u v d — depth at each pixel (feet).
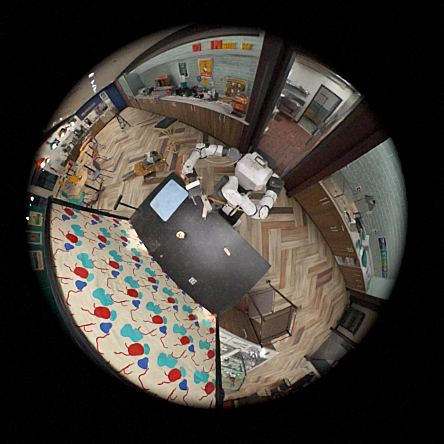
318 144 2.627
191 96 5.085
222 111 4.310
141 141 7.457
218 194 1.626
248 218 5.909
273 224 5.843
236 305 4.826
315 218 5.256
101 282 0.890
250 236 5.704
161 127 4.412
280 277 5.154
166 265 2.970
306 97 4.662
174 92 4.963
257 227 5.807
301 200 5.522
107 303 0.718
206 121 5.843
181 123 7.840
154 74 3.924
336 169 2.249
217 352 1.103
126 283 1.391
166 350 0.713
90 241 1.158
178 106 5.695
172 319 1.497
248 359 1.797
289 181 5.552
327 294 4.463
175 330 1.258
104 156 6.988
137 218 3.272
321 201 4.099
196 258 3.043
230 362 1.668
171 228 3.220
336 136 1.552
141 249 2.790
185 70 3.226
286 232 5.739
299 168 4.256
